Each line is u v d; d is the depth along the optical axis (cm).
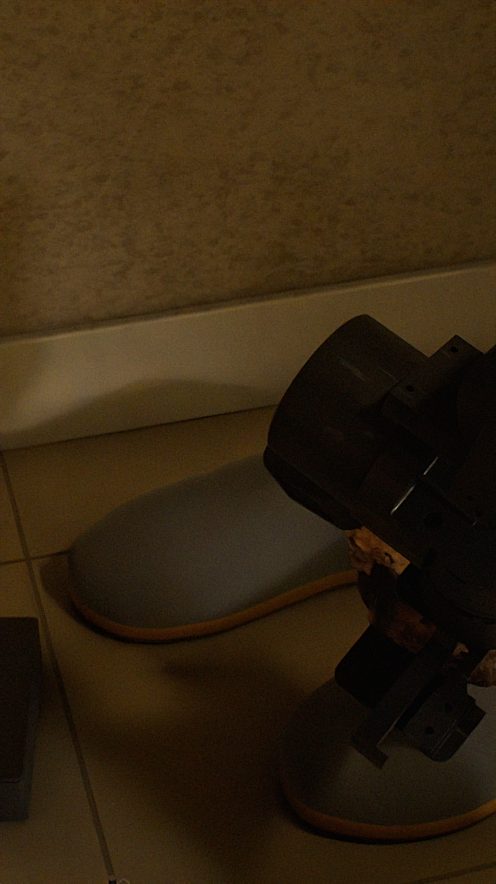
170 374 109.3
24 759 81.0
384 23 99.6
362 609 94.1
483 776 77.9
